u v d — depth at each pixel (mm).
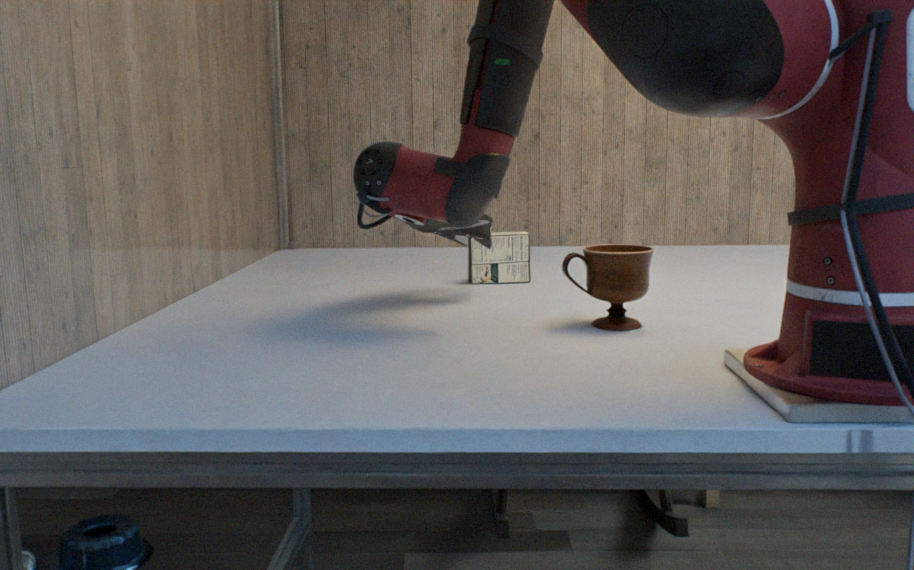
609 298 1073
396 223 1994
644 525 2489
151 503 2686
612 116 1933
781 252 1832
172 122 1318
